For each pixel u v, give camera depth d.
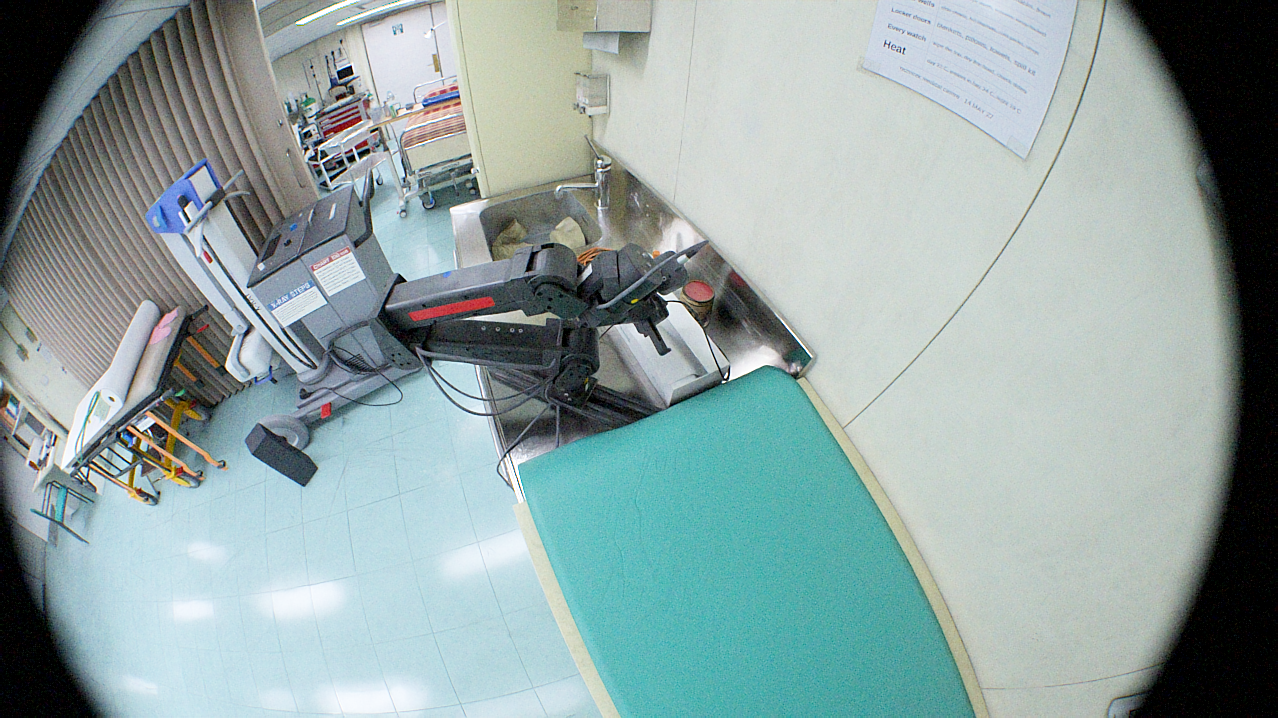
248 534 1.011
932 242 0.282
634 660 0.320
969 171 0.204
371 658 0.835
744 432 0.497
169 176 0.531
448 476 1.324
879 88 0.252
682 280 0.443
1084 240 0.106
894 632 0.302
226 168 0.738
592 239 1.034
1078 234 0.110
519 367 0.485
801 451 0.480
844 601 0.344
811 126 0.370
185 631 0.529
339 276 0.999
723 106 0.501
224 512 1.037
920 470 0.372
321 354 1.363
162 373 0.688
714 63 0.463
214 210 0.630
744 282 0.632
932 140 0.228
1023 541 0.200
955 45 0.138
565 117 0.965
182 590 0.669
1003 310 0.219
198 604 0.674
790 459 0.473
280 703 0.561
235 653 0.617
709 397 0.553
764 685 0.290
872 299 0.395
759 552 0.397
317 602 0.920
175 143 0.461
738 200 0.580
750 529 0.416
